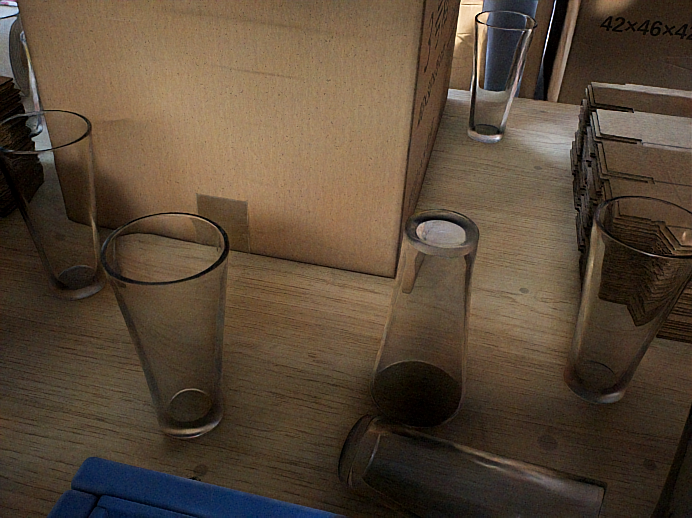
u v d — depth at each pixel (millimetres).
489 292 545
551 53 1278
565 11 1153
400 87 454
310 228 540
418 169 584
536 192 680
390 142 479
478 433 428
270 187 525
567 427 435
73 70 505
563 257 590
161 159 534
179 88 493
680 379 475
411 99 457
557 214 648
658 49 974
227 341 486
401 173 492
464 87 1245
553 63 1208
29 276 536
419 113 501
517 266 576
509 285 554
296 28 446
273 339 489
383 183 500
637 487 400
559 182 699
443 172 706
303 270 558
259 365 468
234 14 451
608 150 574
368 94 462
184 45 472
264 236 556
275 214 540
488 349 491
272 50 459
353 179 504
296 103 478
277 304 521
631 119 629
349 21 435
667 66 985
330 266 559
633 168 549
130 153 538
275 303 522
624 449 422
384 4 424
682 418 445
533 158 741
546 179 703
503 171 714
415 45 435
